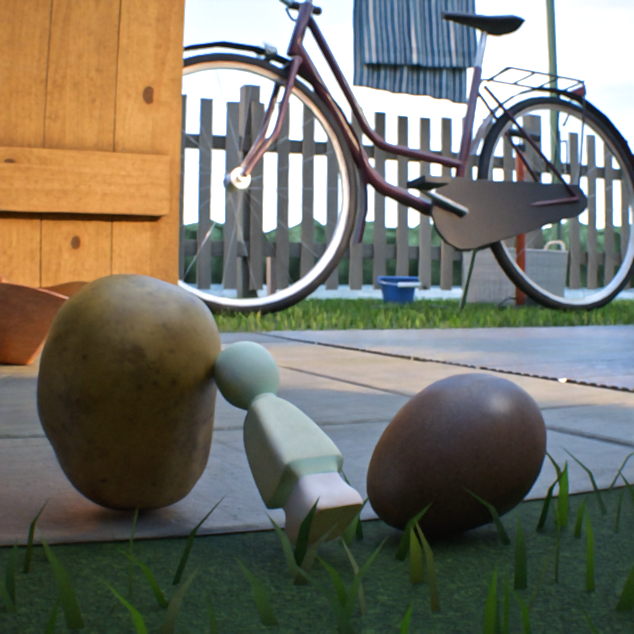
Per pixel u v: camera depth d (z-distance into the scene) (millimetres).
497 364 1080
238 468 489
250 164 2371
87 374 348
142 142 1590
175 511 394
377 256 4650
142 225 1596
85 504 399
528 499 423
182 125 4239
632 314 2549
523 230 2760
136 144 1584
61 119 1507
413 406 364
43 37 1480
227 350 368
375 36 4328
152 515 385
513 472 350
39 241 1496
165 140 1613
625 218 5276
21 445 535
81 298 361
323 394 807
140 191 1568
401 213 4694
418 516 329
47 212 1497
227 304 2351
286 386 865
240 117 4454
